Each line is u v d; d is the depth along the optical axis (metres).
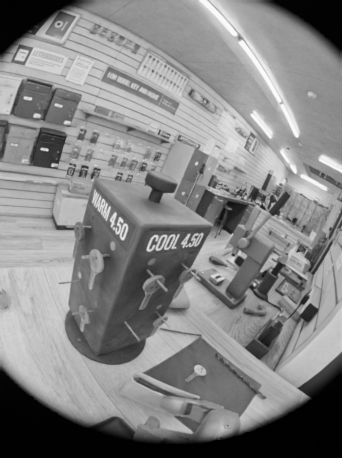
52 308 0.332
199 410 0.144
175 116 2.736
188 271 0.255
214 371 0.335
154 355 0.337
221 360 0.367
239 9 0.814
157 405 0.211
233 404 0.253
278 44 1.029
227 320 0.606
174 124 2.800
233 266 1.025
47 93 1.433
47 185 1.870
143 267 0.220
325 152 2.813
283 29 0.816
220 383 0.305
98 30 1.426
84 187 2.090
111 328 0.243
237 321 0.603
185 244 0.252
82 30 1.323
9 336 0.217
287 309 0.763
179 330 0.429
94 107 1.959
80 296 0.286
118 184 0.273
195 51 1.786
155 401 0.206
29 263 1.438
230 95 2.821
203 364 0.347
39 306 0.317
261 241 0.646
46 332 0.274
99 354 0.263
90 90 1.817
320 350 0.328
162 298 0.290
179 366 0.327
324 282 0.749
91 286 0.221
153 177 0.244
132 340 0.308
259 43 1.149
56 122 1.657
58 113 1.622
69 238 2.070
